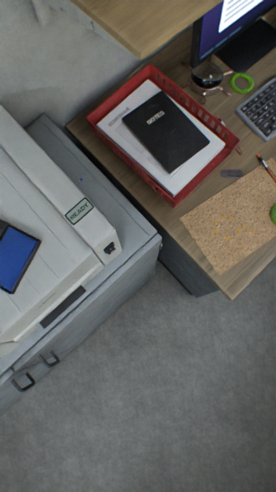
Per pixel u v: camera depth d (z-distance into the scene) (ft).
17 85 2.569
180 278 4.938
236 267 3.147
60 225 2.205
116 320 5.452
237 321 5.416
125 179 3.324
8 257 2.124
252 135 3.394
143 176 3.313
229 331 5.389
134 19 1.610
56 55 2.614
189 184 3.291
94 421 5.160
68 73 2.885
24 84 2.614
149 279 5.567
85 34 2.653
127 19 1.611
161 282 5.554
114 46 3.030
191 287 4.742
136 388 5.248
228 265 3.141
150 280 5.563
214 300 5.485
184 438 5.089
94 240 2.092
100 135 3.316
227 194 3.269
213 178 3.312
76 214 2.123
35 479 4.996
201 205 3.252
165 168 3.197
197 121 3.330
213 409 5.165
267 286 5.511
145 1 1.632
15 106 2.734
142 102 3.379
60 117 3.304
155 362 5.319
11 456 5.066
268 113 3.361
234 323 5.411
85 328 4.017
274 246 3.178
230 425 5.112
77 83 3.081
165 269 5.593
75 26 2.509
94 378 5.287
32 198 2.243
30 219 2.216
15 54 2.319
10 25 2.101
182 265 4.153
